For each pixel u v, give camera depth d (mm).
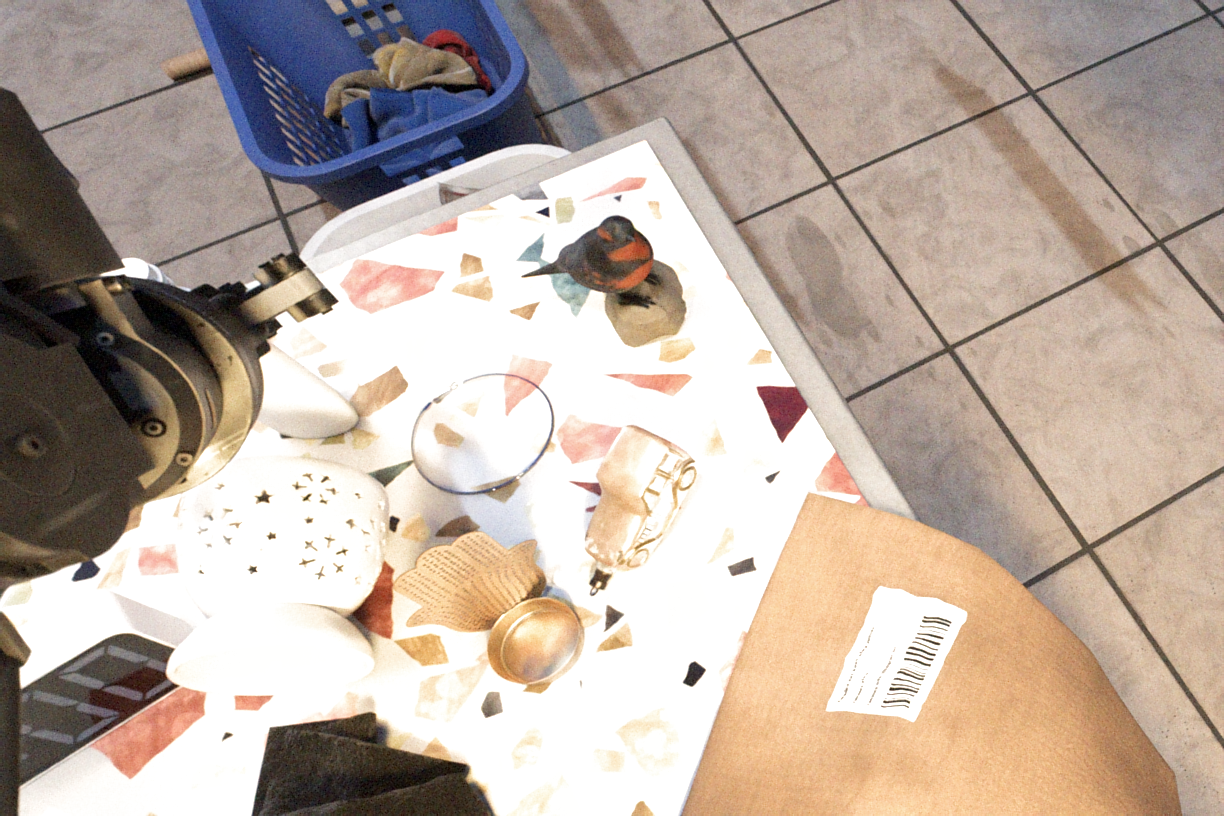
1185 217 1693
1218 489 1470
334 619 478
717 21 1877
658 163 672
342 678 511
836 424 592
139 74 1785
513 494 563
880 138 1757
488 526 555
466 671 519
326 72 1723
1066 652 569
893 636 519
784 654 520
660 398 592
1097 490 1467
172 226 1639
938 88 1813
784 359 611
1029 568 1411
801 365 609
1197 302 1618
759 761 488
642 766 500
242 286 433
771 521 559
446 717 509
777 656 520
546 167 673
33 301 275
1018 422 1513
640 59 1828
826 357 1555
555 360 602
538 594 530
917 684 494
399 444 575
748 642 525
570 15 1874
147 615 488
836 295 1607
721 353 607
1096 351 1572
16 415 229
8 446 224
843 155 1738
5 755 209
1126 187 1719
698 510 561
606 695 515
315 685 510
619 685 518
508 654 522
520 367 600
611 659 523
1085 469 1481
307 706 509
